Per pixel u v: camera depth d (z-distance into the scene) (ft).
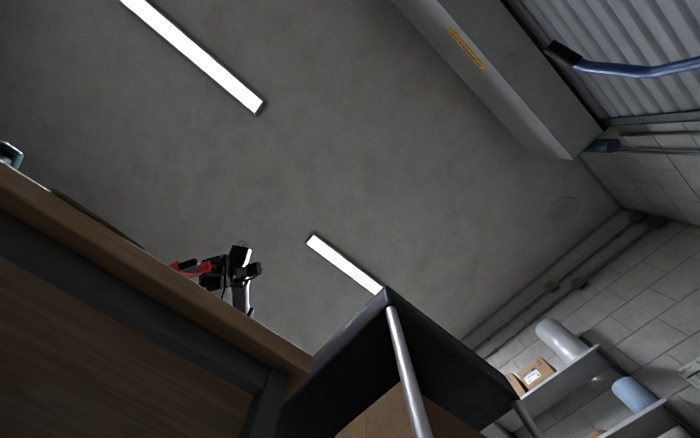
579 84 5.771
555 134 6.200
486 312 10.229
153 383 1.433
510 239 9.226
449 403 1.950
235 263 2.530
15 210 1.107
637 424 5.079
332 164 8.300
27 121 7.776
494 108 7.150
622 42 4.417
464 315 10.262
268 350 1.369
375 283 9.481
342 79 7.521
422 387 1.893
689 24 3.609
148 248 9.160
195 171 8.316
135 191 8.499
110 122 7.814
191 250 9.206
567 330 7.189
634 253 7.745
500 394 1.926
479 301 10.058
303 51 7.282
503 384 1.946
